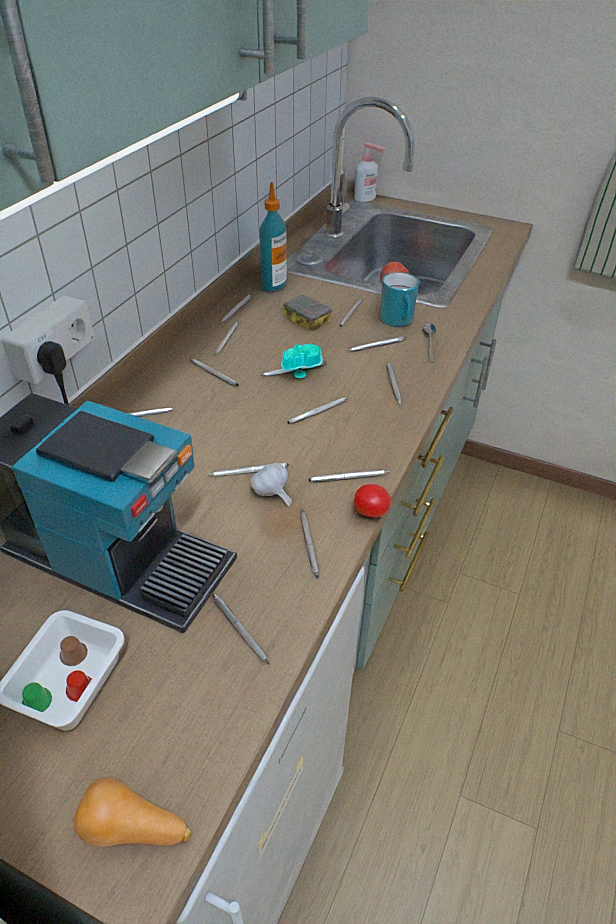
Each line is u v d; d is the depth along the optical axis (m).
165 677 0.862
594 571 2.123
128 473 0.804
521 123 1.755
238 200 1.532
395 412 1.266
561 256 1.927
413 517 1.705
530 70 1.668
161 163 1.236
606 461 2.288
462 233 1.888
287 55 0.918
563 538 2.224
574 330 2.049
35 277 1.038
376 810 1.591
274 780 0.919
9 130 0.545
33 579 0.974
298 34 0.856
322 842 1.538
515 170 1.835
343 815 1.582
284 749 0.917
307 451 1.183
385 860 1.510
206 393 1.304
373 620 1.599
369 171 1.945
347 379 1.341
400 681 1.841
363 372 1.359
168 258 1.350
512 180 1.855
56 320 1.049
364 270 1.979
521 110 1.735
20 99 0.545
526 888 1.466
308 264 1.689
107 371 1.271
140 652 0.889
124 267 1.231
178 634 0.910
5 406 1.062
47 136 0.585
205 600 0.941
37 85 0.557
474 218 1.927
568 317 2.032
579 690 1.821
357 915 1.428
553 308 2.035
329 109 1.826
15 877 0.774
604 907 1.436
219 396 1.298
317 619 0.929
